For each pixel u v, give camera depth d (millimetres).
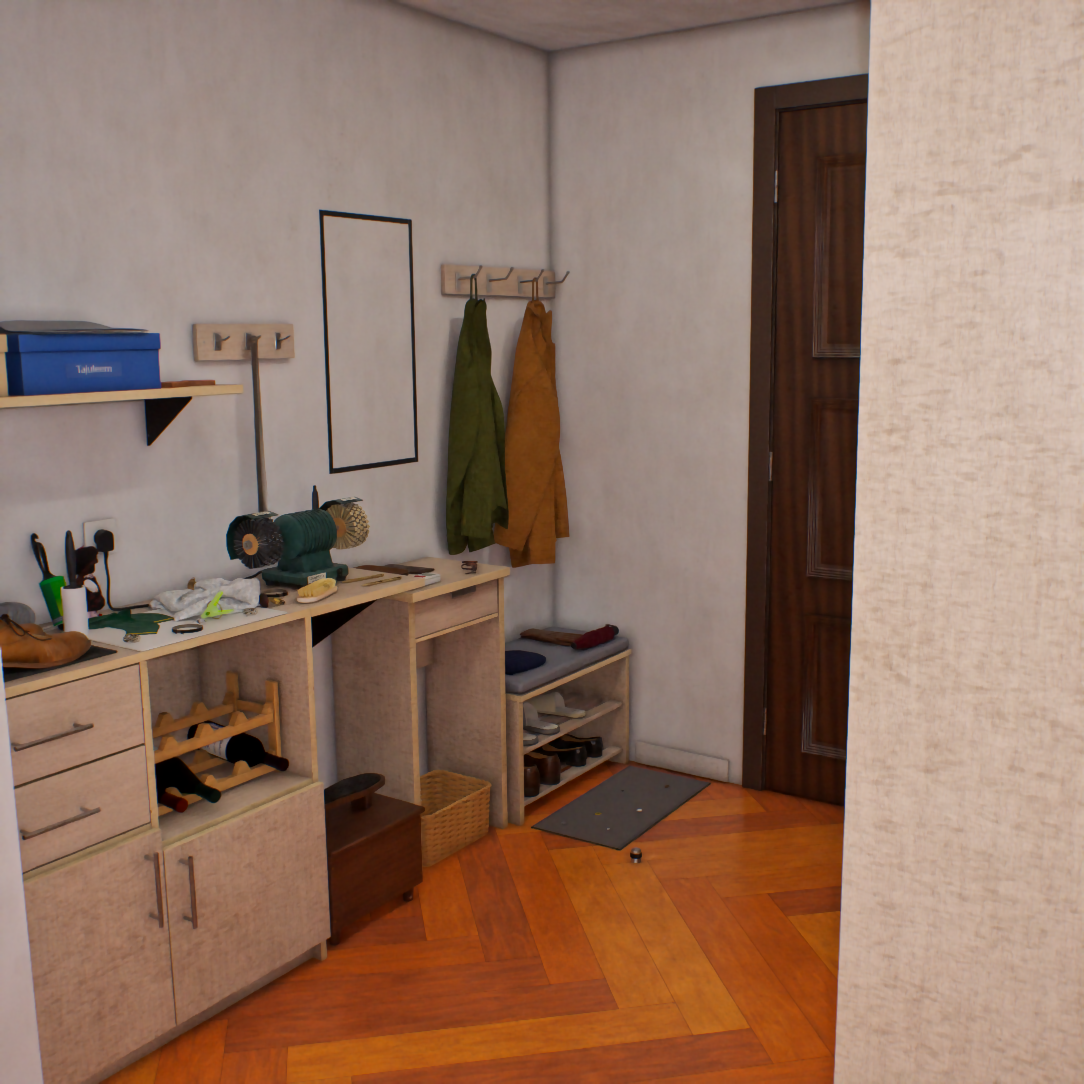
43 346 2364
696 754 4075
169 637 2487
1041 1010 1154
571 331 4124
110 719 2334
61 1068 2283
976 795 1160
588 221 4022
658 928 3043
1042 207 1049
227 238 2966
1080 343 1048
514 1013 2665
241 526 2898
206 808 2641
